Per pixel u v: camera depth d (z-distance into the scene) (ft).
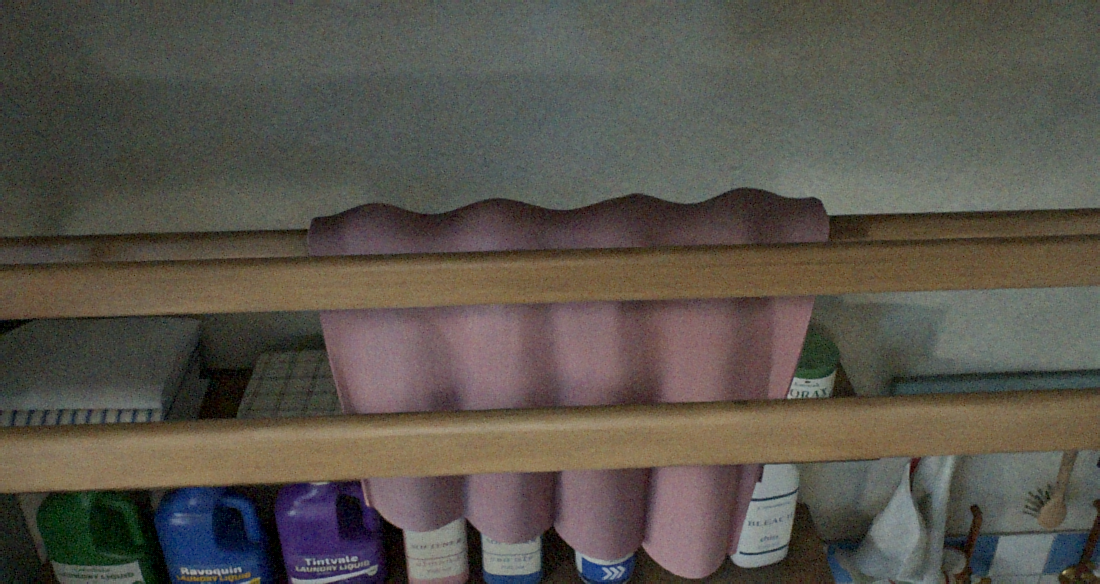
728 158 4.527
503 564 5.049
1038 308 5.067
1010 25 4.280
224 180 4.435
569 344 2.411
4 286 1.794
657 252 1.853
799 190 4.634
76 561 4.860
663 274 1.865
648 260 1.849
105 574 4.901
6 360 4.341
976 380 5.210
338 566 4.976
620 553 2.639
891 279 1.901
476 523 2.647
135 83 4.183
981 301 5.023
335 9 4.073
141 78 4.173
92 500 4.729
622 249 1.857
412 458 1.463
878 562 5.582
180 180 4.423
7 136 4.270
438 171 4.474
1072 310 5.086
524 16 4.134
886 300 4.985
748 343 2.411
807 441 1.491
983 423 1.494
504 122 4.372
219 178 4.429
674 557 2.625
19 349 4.411
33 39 4.063
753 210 2.241
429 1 4.079
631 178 4.550
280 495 4.879
